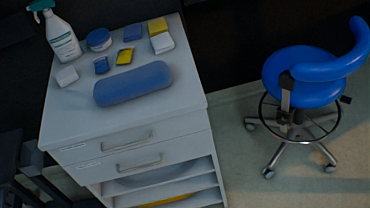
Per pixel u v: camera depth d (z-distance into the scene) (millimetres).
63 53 1056
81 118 889
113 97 864
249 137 1729
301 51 1358
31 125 1460
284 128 1303
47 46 1160
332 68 969
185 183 1305
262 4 1474
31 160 1197
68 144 867
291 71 1025
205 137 979
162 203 1427
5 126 1430
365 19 1646
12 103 1333
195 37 1553
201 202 1420
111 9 1104
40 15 1058
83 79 1005
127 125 852
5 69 1192
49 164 1719
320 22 1614
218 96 1902
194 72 920
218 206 1501
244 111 1855
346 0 1528
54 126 890
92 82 985
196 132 953
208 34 1553
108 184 1221
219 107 1913
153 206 1452
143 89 870
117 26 1162
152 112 849
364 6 1574
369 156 1491
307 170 1525
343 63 968
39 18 1065
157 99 878
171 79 889
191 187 1287
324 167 1514
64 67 1074
